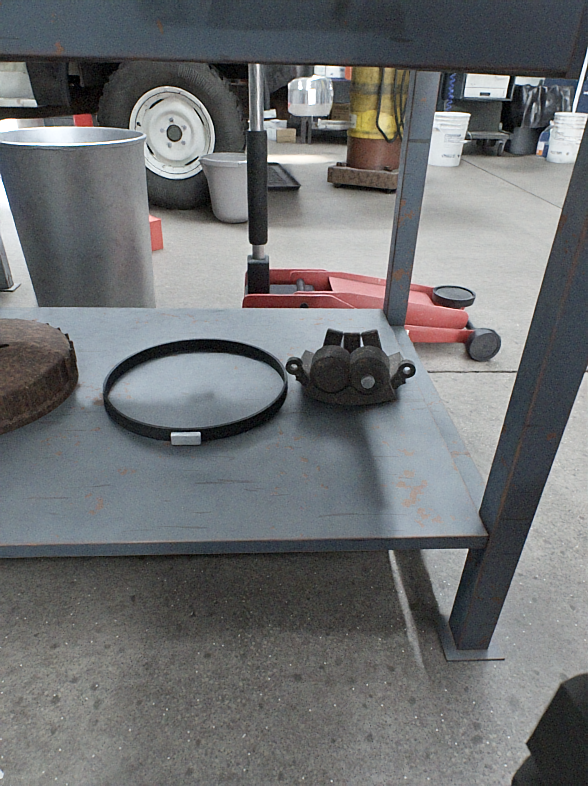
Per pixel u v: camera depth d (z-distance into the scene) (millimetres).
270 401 849
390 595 808
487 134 4739
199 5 354
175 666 705
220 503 651
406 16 362
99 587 808
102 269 1319
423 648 735
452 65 379
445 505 657
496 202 3204
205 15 357
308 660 717
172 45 365
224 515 634
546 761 197
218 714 655
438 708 667
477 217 2870
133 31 360
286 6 357
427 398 910
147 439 757
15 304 1718
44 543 591
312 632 752
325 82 2512
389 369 820
